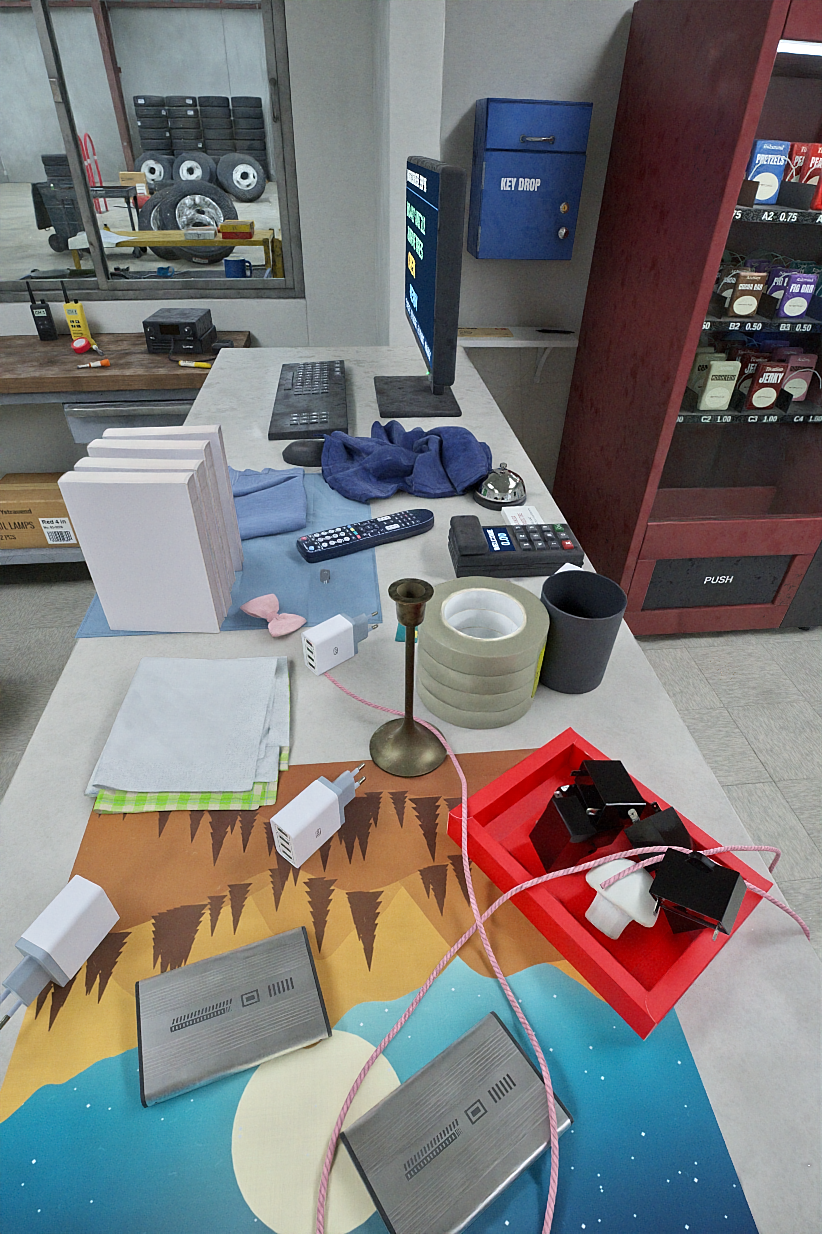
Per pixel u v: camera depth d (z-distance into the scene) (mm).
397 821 532
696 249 1538
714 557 2095
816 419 2011
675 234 1630
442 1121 358
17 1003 398
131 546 648
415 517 901
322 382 1364
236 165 15248
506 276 2223
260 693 632
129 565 663
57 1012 408
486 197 1893
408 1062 393
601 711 640
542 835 497
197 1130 361
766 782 1827
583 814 483
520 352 2398
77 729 605
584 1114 372
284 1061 391
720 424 2599
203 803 537
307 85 1829
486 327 2306
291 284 2195
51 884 480
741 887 407
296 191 2017
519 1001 423
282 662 673
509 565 811
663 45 1617
